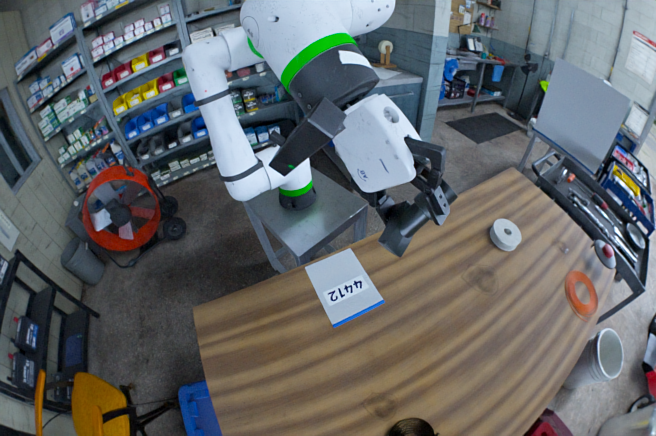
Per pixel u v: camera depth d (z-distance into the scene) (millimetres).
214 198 2014
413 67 1465
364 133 246
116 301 1285
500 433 244
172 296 1353
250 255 1580
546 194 720
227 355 399
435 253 543
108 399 486
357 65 217
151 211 1484
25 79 642
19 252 548
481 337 390
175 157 2384
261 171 718
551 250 504
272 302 482
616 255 437
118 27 1152
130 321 1192
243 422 307
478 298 450
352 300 479
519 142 2547
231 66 531
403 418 307
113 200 1204
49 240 1045
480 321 414
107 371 904
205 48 456
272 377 373
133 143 1992
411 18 1232
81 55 895
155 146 1975
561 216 584
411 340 409
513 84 3085
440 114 3029
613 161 931
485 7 2501
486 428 260
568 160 829
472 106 3052
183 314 1269
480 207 636
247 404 333
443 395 325
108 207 1179
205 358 390
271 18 198
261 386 359
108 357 975
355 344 414
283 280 518
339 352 405
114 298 1301
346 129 260
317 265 542
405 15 1261
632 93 1113
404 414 312
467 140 2523
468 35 2734
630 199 602
